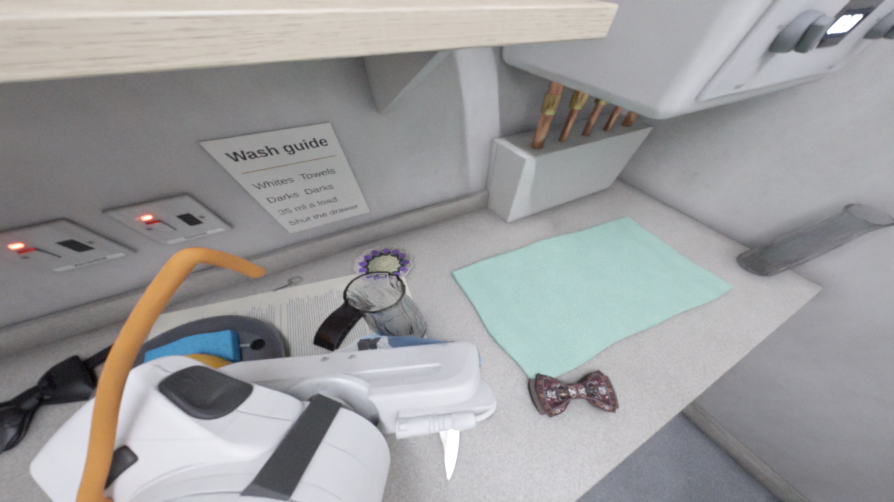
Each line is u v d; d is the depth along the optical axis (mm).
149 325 75
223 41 118
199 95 284
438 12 145
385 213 568
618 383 427
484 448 364
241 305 486
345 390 165
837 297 569
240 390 115
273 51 128
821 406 709
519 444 368
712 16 209
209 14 110
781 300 549
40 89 233
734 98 312
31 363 407
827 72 366
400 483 336
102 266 383
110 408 83
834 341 613
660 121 656
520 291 529
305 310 485
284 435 104
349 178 452
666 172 707
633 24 250
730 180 608
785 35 226
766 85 305
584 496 962
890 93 401
